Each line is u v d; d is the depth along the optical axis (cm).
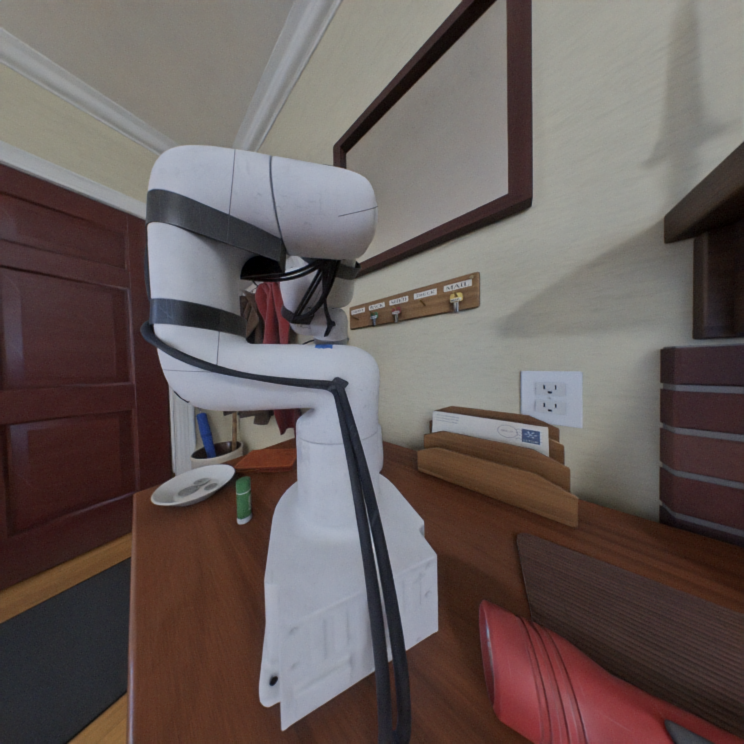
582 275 27.3
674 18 22.2
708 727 8.2
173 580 16.5
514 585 15.8
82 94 75.5
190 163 12.1
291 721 9.8
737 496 19.3
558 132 28.4
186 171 12.1
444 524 21.9
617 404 25.6
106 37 64.0
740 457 19.1
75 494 76.2
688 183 21.9
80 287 77.6
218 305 14.6
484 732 9.5
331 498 14.5
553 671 9.3
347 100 55.0
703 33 21.1
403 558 12.8
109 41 64.8
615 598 14.6
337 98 57.5
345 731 9.6
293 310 32.6
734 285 19.5
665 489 22.8
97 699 43.5
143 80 73.7
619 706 8.5
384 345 49.4
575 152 27.4
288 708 9.7
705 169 21.2
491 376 34.7
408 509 17.1
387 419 49.5
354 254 18.5
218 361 13.2
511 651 9.9
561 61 28.0
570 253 28.0
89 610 59.5
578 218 27.4
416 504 25.1
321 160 63.1
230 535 20.9
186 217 12.4
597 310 26.5
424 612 12.7
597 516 22.7
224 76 72.9
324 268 25.3
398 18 44.1
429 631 12.9
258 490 28.3
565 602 14.4
